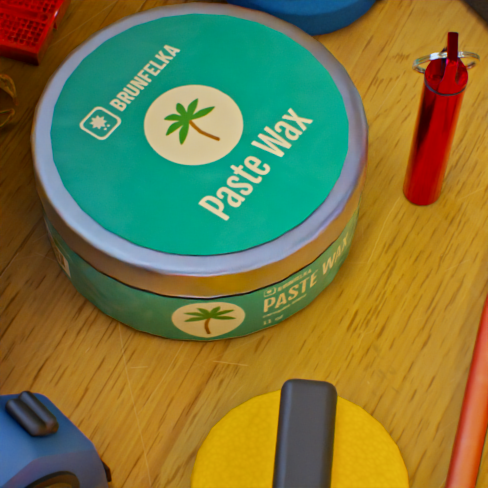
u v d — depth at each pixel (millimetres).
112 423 484
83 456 428
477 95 557
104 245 462
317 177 476
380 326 504
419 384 493
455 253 520
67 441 423
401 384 493
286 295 486
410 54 568
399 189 534
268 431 461
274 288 477
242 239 463
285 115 489
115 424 484
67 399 488
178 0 581
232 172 477
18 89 557
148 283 466
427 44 570
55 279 513
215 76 497
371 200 532
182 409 487
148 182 474
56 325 503
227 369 495
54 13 566
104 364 495
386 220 527
